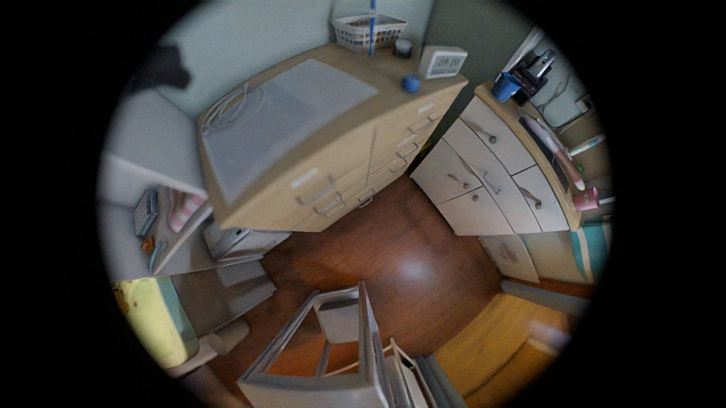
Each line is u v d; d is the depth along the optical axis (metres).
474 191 0.656
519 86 0.245
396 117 0.326
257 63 0.316
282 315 0.979
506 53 0.279
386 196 1.187
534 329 0.768
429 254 1.076
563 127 0.259
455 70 0.294
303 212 0.503
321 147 0.263
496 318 0.888
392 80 0.308
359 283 0.967
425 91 0.299
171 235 0.292
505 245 0.824
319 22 0.288
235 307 0.585
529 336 0.753
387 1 0.274
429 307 0.975
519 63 0.247
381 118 0.284
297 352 0.891
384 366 0.492
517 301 0.904
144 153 0.118
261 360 0.276
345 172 0.438
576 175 0.197
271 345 0.364
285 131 0.275
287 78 0.322
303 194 0.386
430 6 0.318
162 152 0.162
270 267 1.074
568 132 0.247
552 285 0.501
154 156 0.140
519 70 0.244
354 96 0.293
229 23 0.158
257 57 0.298
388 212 1.158
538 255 0.633
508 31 0.202
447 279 1.022
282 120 0.283
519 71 0.242
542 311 0.815
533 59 0.208
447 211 0.987
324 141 0.266
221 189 0.251
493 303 0.933
